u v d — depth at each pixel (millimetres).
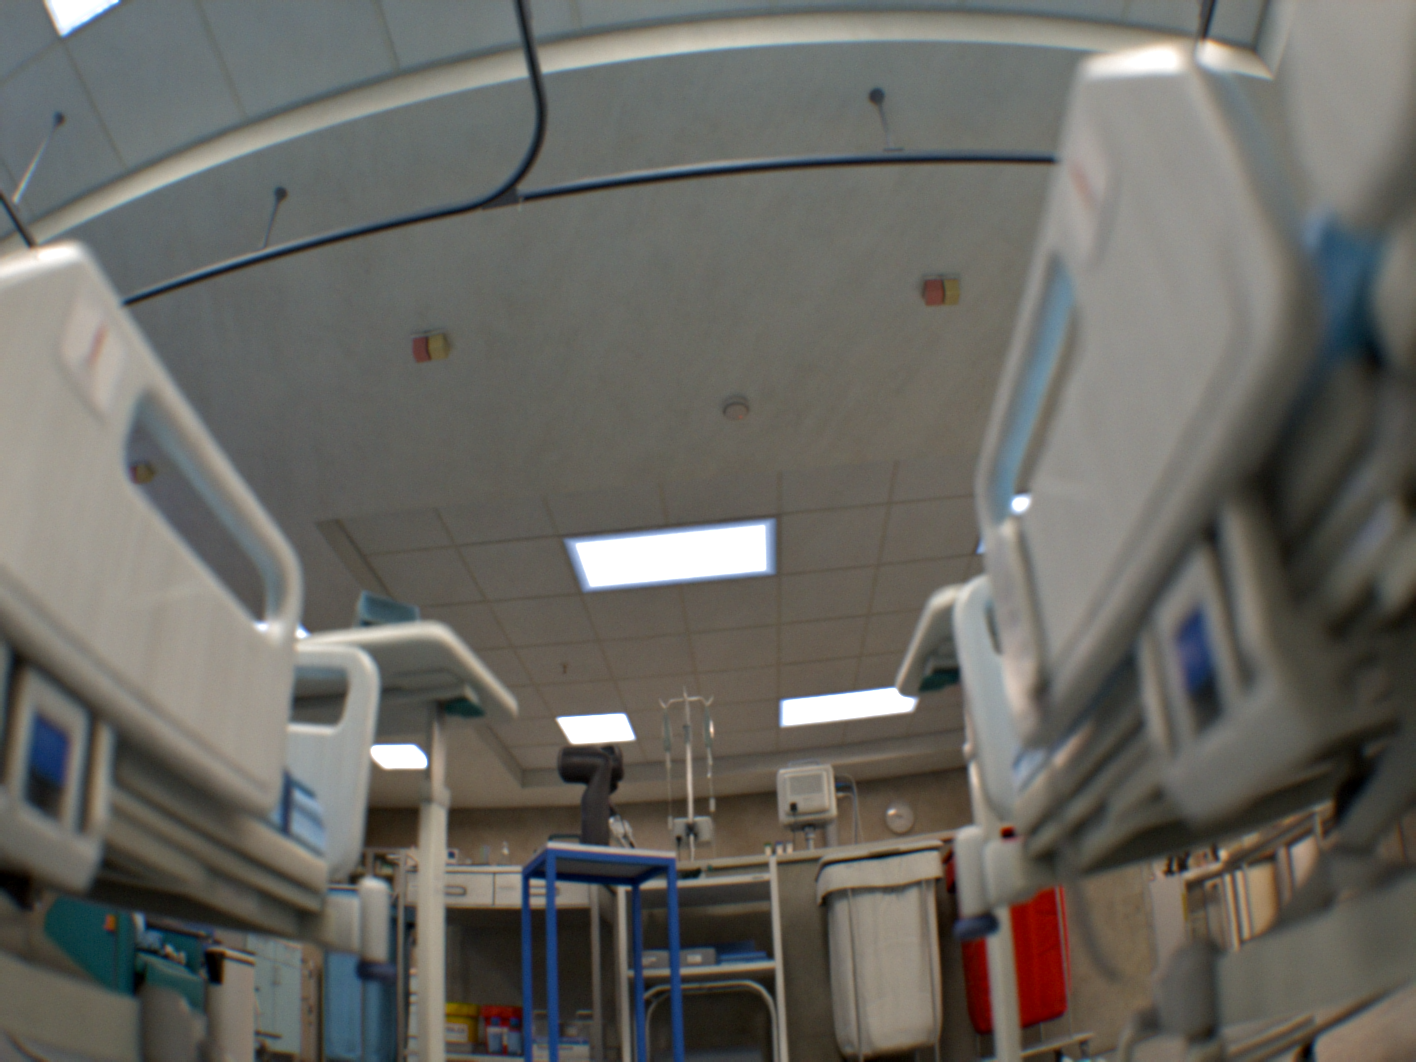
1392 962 457
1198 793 558
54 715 583
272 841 1048
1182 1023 779
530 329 3131
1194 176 453
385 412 3432
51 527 584
